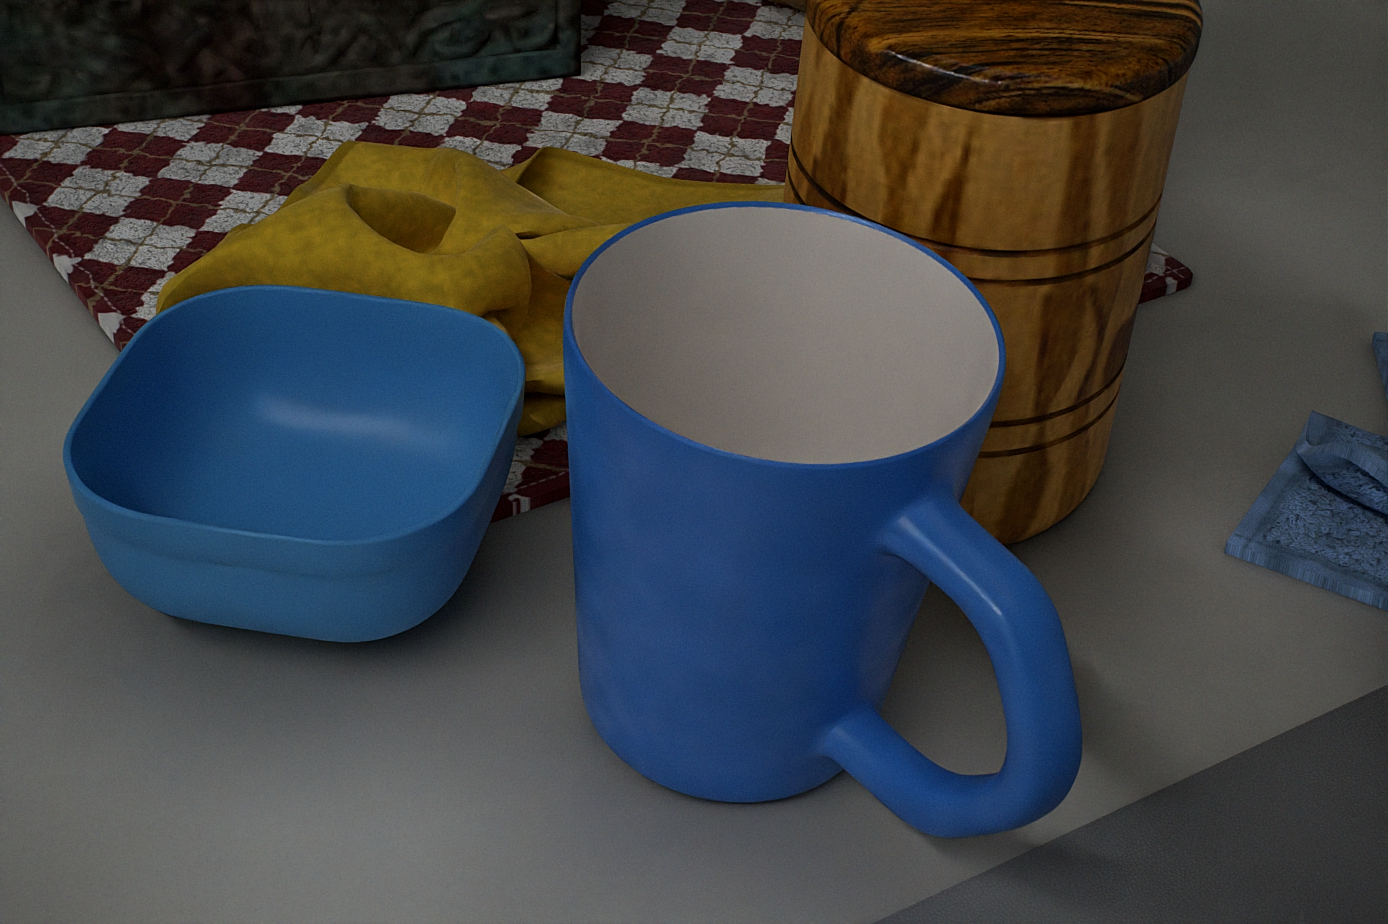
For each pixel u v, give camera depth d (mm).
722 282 508
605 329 491
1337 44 846
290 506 580
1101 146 513
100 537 527
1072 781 451
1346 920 484
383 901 485
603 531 470
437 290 611
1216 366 665
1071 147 510
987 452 562
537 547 586
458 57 777
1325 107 803
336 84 769
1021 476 569
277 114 765
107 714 530
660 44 818
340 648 551
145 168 732
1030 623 436
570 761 522
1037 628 437
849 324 511
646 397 515
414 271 611
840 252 504
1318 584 581
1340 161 771
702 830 505
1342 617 572
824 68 526
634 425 441
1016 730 442
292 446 597
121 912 480
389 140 753
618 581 474
